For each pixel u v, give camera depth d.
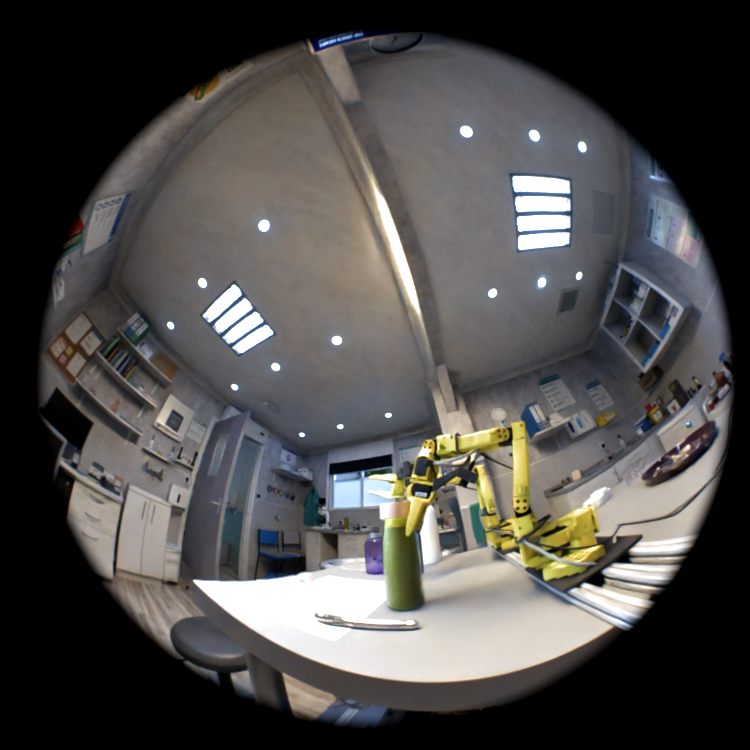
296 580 0.271
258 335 1.552
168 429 1.223
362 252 1.140
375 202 0.858
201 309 1.212
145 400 0.969
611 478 0.716
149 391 1.114
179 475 1.208
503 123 0.358
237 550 1.666
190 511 1.111
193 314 1.221
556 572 0.098
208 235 0.794
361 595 0.225
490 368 2.066
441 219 0.951
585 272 1.088
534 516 0.170
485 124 0.400
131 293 0.777
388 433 3.139
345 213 0.926
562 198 0.660
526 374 2.042
